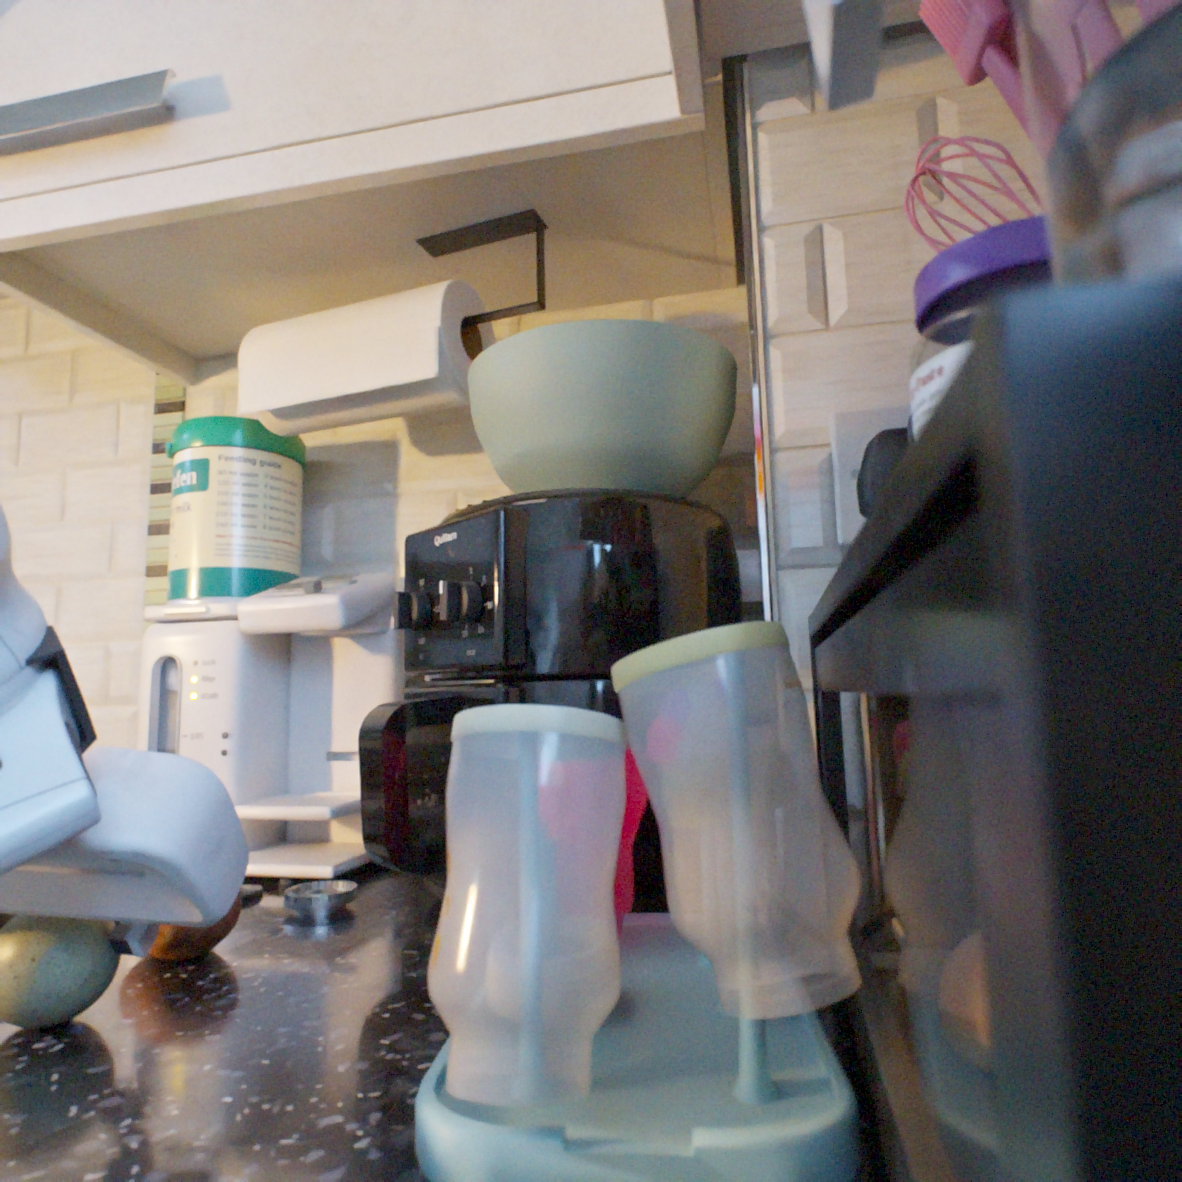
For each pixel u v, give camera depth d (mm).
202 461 798
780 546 505
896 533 153
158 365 923
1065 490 79
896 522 148
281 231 725
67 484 1007
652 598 554
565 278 819
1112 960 73
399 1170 267
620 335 580
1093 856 75
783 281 524
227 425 801
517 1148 244
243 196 617
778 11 503
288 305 861
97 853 326
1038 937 79
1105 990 73
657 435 600
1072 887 75
